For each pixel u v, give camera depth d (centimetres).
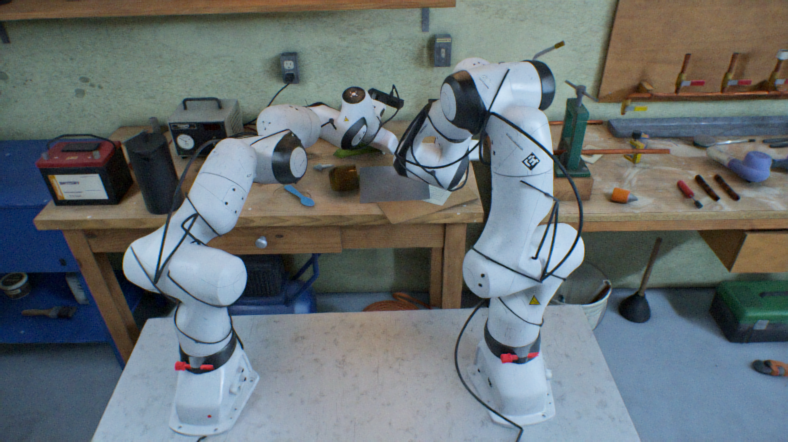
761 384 208.5
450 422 113.9
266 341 133.7
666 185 165.6
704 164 175.3
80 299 222.6
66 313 218.5
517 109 92.6
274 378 124.4
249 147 114.2
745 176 161.9
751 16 178.8
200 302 100.9
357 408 117.3
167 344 133.7
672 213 153.7
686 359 219.4
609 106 200.5
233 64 192.2
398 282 253.5
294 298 203.4
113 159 158.9
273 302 204.1
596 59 190.1
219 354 113.5
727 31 181.8
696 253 241.8
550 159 94.0
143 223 156.4
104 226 157.1
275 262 198.8
